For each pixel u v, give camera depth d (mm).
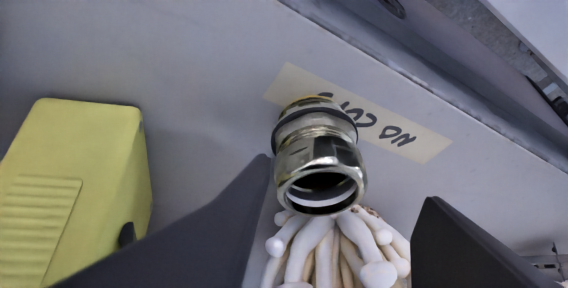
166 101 131
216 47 116
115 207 107
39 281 84
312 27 113
